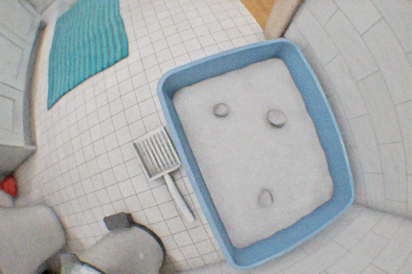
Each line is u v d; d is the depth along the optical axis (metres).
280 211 0.393
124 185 0.447
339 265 0.192
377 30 0.142
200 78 0.421
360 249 0.188
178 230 0.433
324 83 0.361
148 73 0.490
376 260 0.128
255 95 0.433
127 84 0.486
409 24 0.065
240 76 0.438
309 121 0.423
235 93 0.432
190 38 0.508
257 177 0.402
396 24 0.093
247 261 0.319
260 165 0.404
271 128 0.413
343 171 0.347
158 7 0.530
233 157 0.409
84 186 0.443
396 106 0.166
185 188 0.450
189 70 0.367
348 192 0.336
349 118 0.314
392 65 0.145
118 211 0.436
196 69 0.374
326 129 0.377
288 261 0.298
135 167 0.455
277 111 0.402
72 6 0.557
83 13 0.534
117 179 0.449
